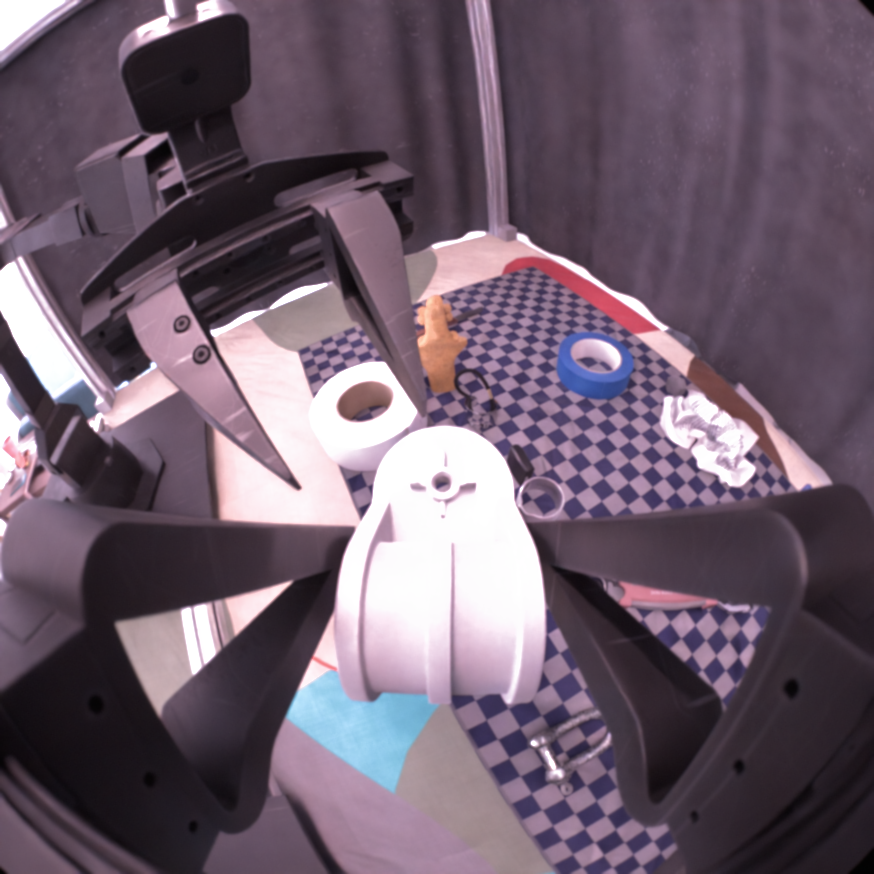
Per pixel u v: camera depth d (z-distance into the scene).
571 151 0.600
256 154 0.596
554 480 0.449
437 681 0.066
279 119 0.549
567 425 0.500
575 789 0.223
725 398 0.489
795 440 0.409
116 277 0.107
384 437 0.458
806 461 0.687
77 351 0.593
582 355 0.578
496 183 0.804
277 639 0.057
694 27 0.191
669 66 0.291
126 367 0.122
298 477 0.504
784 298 0.354
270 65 0.448
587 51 0.390
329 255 0.138
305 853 0.169
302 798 0.239
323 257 0.147
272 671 0.050
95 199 0.144
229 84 0.084
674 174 0.429
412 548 0.086
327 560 0.076
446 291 0.761
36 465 1.154
